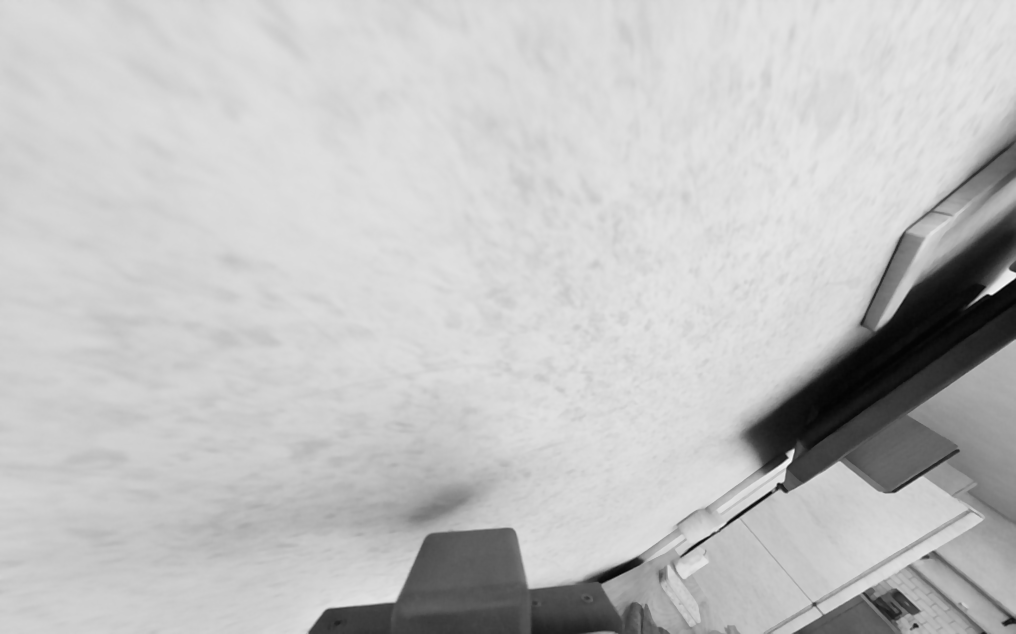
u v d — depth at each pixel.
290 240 0.059
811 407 0.518
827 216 0.141
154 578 0.099
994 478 2.924
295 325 0.069
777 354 0.243
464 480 0.149
